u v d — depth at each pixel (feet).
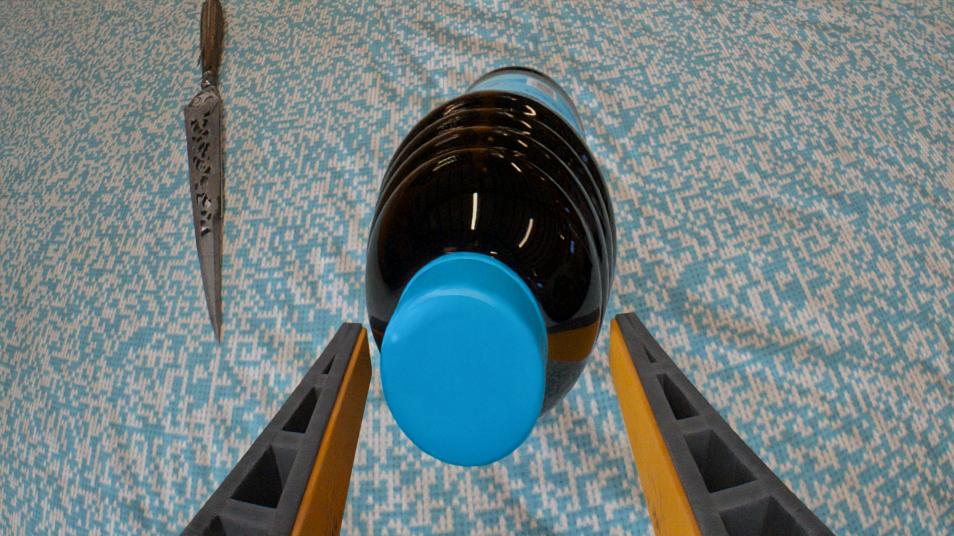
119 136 1.336
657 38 1.610
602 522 0.718
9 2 1.999
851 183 1.169
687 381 0.263
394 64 1.564
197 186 1.210
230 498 0.170
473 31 1.667
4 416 0.638
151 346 0.887
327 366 0.274
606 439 0.820
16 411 0.664
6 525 0.445
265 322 0.969
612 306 1.007
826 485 0.704
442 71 1.536
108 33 1.738
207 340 0.921
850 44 1.547
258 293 1.016
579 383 0.898
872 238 1.051
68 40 1.714
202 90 1.422
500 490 0.763
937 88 1.373
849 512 0.659
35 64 1.599
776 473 0.739
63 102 1.439
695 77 1.478
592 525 0.716
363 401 0.291
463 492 0.759
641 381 0.269
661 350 0.293
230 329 0.947
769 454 0.765
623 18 1.688
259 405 0.839
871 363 0.847
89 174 1.218
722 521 0.180
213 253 1.063
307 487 0.190
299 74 1.541
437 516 0.728
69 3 1.931
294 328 0.965
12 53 1.659
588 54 1.568
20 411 0.669
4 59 1.628
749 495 0.184
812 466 0.734
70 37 1.729
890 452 0.714
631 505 0.735
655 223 1.143
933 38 1.544
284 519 0.167
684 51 1.561
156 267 1.032
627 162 1.273
